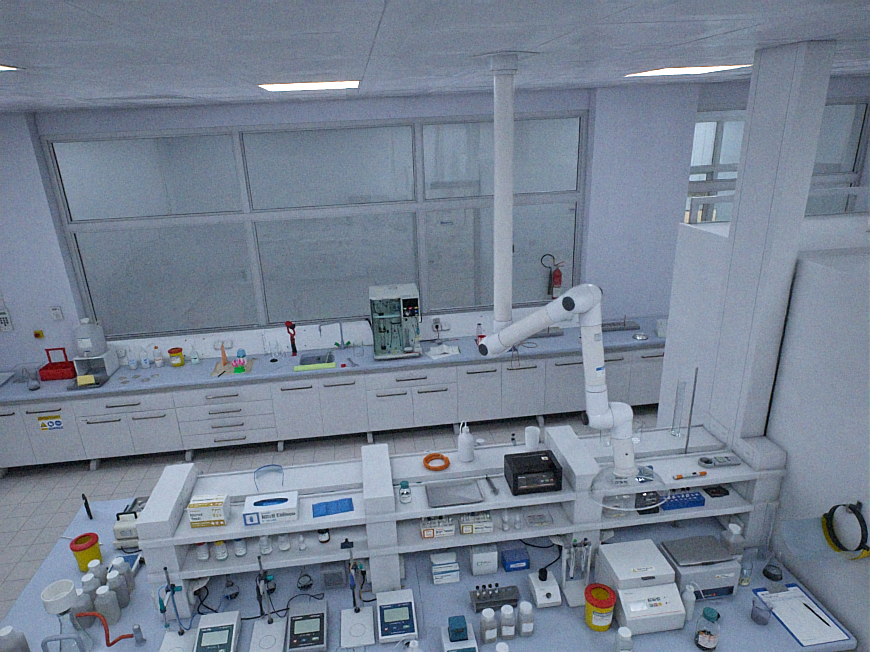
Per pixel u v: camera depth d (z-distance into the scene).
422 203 5.827
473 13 1.364
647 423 5.943
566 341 5.800
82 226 5.520
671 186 5.904
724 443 3.052
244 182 5.558
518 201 5.935
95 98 3.642
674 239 6.105
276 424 5.578
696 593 2.637
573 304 2.173
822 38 2.255
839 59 3.400
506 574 2.875
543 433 5.849
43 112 5.139
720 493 2.968
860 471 2.382
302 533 2.829
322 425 5.640
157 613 2.742
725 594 2.661
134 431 5.429
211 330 6.012
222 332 5.975
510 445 3.144
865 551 2.341
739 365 2.884
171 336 5.929
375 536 2.675
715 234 3.214
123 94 3.456
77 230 5.527
